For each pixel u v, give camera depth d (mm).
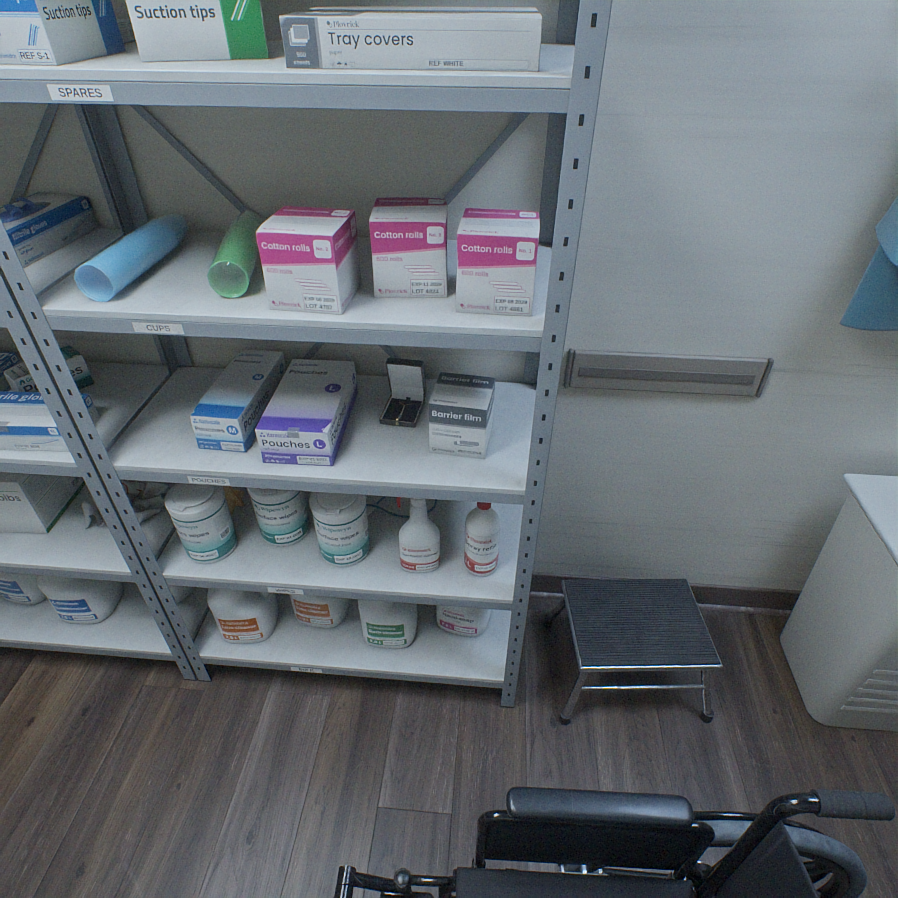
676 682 1716
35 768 1528
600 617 1608
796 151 1106
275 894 1323
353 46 752
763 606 1892
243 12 809
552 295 900
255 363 1353
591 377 1424
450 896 1010
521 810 836
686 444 1540
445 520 1561
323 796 1479
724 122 1087
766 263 1237
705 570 1827
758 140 1100
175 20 798
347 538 1377
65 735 1594
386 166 1185
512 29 730
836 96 1048
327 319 966
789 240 1205
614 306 1325
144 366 1503
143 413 1346
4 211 1179
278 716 1635
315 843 1400
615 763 1541
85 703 1663
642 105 1082
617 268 1271
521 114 1098
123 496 1260
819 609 1597
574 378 1429
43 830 1419
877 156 1100
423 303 1012
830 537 1555
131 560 1394
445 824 1431
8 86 789
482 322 959
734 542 1743
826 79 1034
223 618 1585
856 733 1603
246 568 1436
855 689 1487
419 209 993
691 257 1243
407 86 750
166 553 1471
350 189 1218
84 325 1009
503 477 1181
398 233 960
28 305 991
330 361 1360
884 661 1397
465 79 739
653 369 1396
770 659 1773
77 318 1001
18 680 1716
